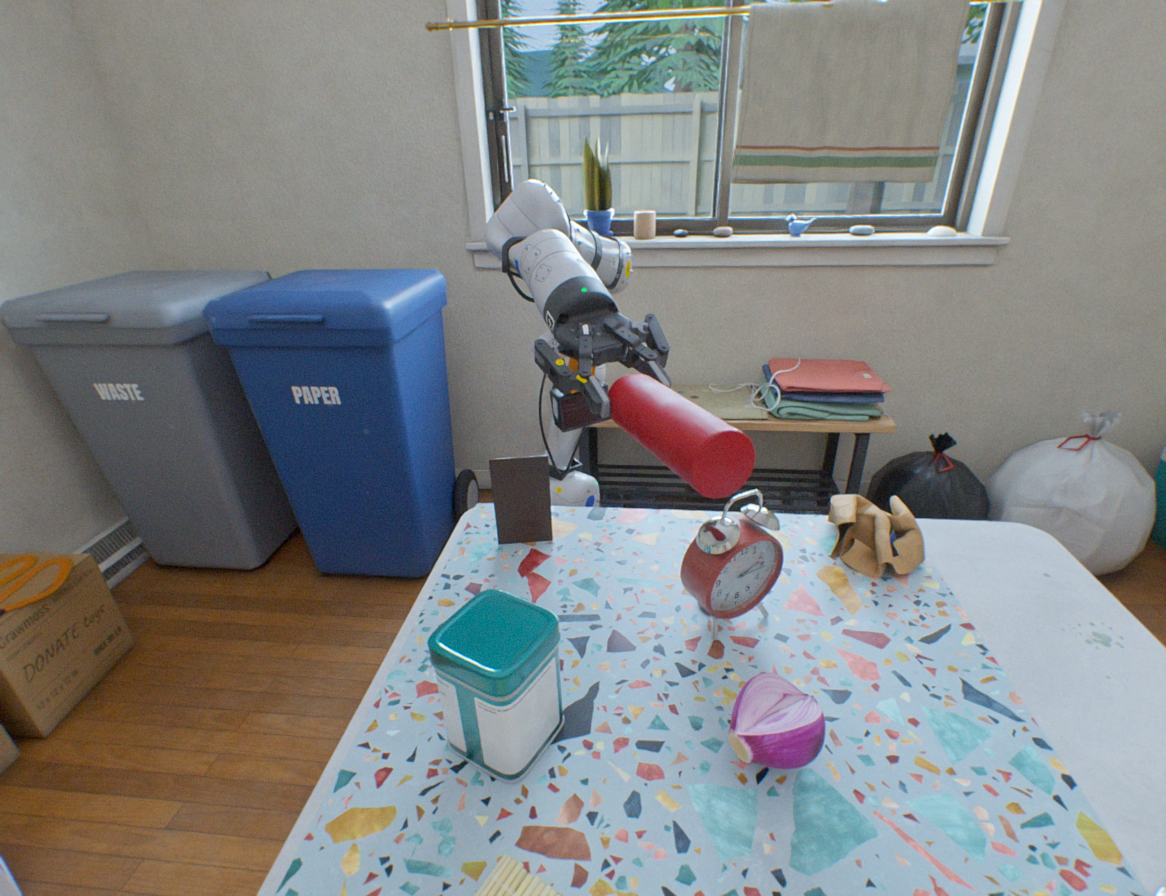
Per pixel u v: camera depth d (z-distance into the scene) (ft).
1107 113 5.406
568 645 1.994
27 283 5.520
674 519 2.653
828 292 6.342
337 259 6.722
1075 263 5.979
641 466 7.285
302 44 5.809
